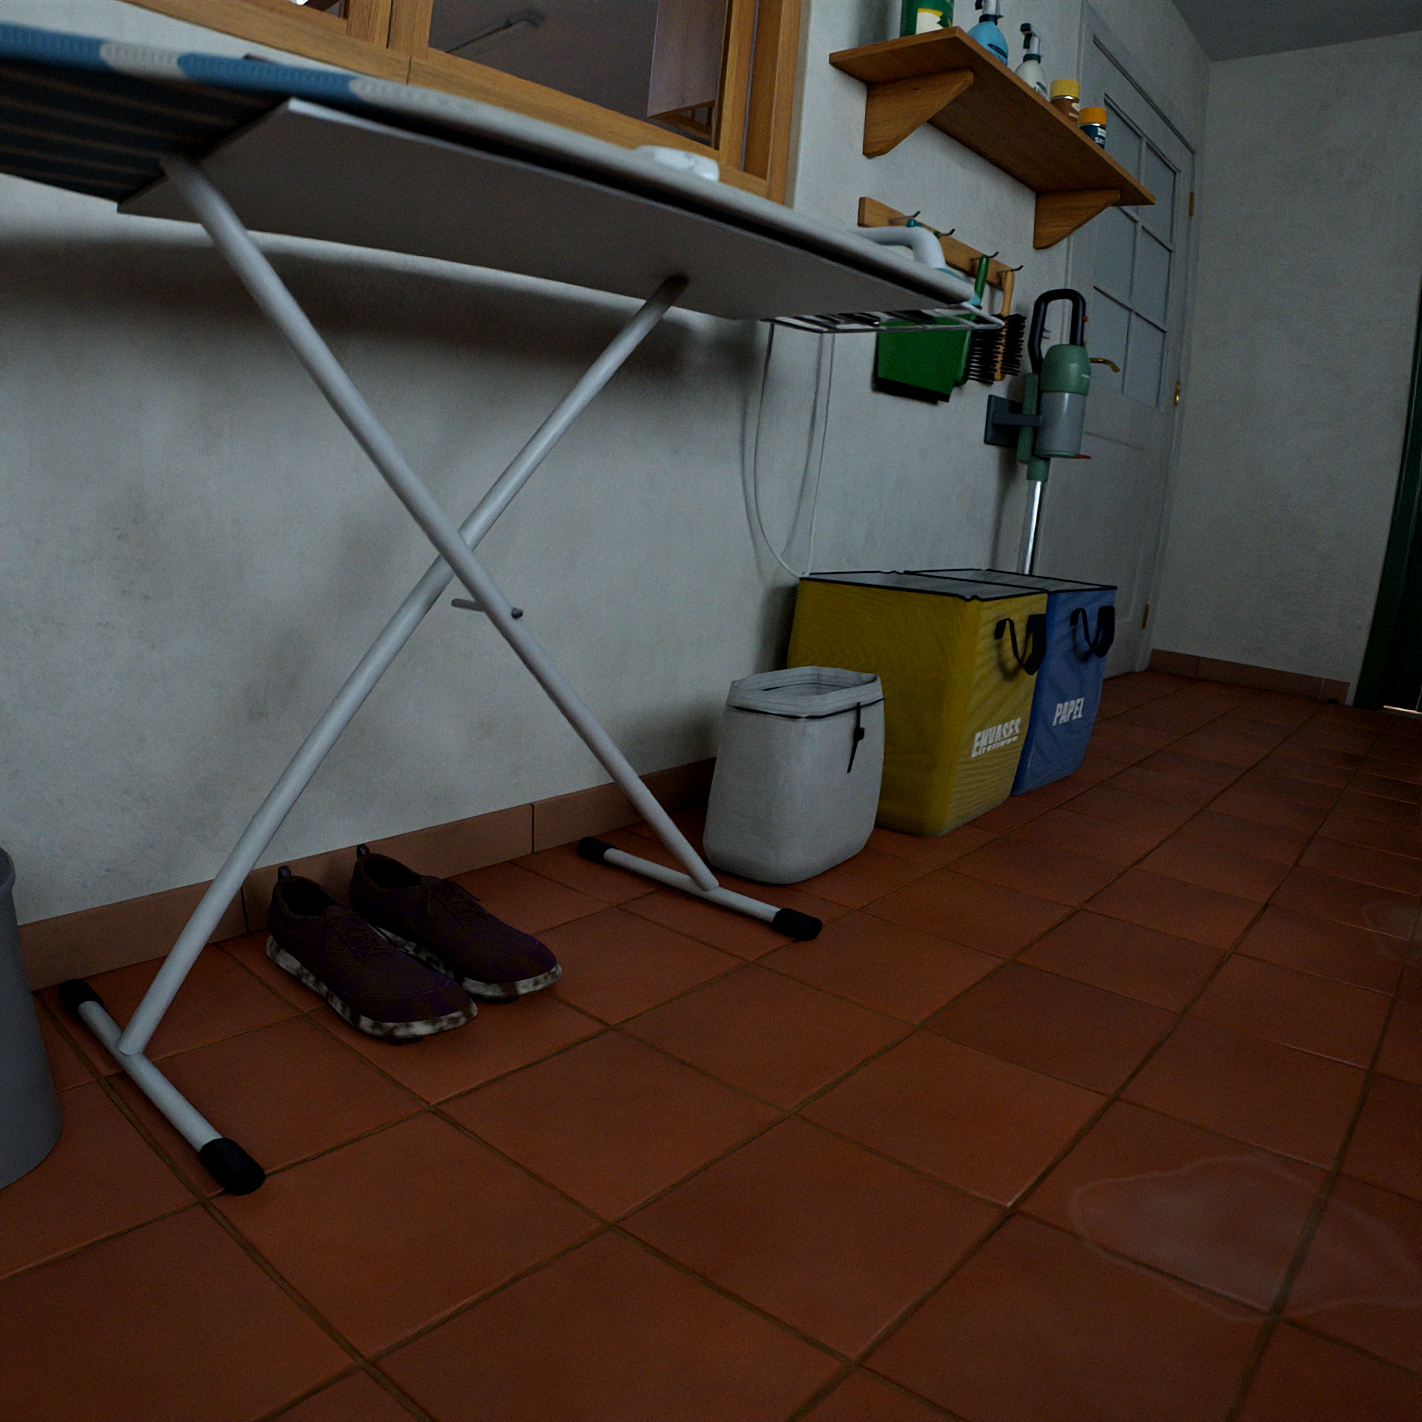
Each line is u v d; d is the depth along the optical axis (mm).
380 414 977
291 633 979
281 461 913
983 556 2067
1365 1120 746
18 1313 473
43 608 781
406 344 970
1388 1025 914
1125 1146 728
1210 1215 636
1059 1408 466
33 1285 496
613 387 1199
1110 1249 607
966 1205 659
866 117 1383
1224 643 2998
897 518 1771
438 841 1189
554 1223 623
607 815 1404
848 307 1055
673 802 1506
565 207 685
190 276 778
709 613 1460
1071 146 1543
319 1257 562
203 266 783
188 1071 755
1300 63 2346
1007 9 1597
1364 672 2718
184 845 948
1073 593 1596
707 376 1314
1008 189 1768
